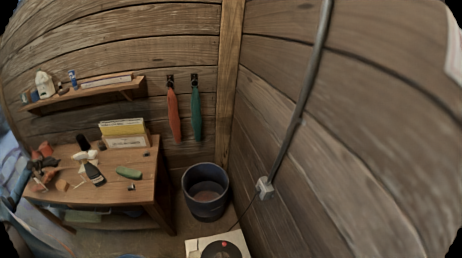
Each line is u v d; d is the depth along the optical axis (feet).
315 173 1.342
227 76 3.198
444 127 0.283
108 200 1.978
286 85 1.675
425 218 0.317
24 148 1.988
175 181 4.963
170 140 3.857
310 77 1.207
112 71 2.391
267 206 2.413
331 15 0.892
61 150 2.533
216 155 4.629
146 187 2.364
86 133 2.887
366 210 0.779
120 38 2.100
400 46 0.473
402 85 0.528
